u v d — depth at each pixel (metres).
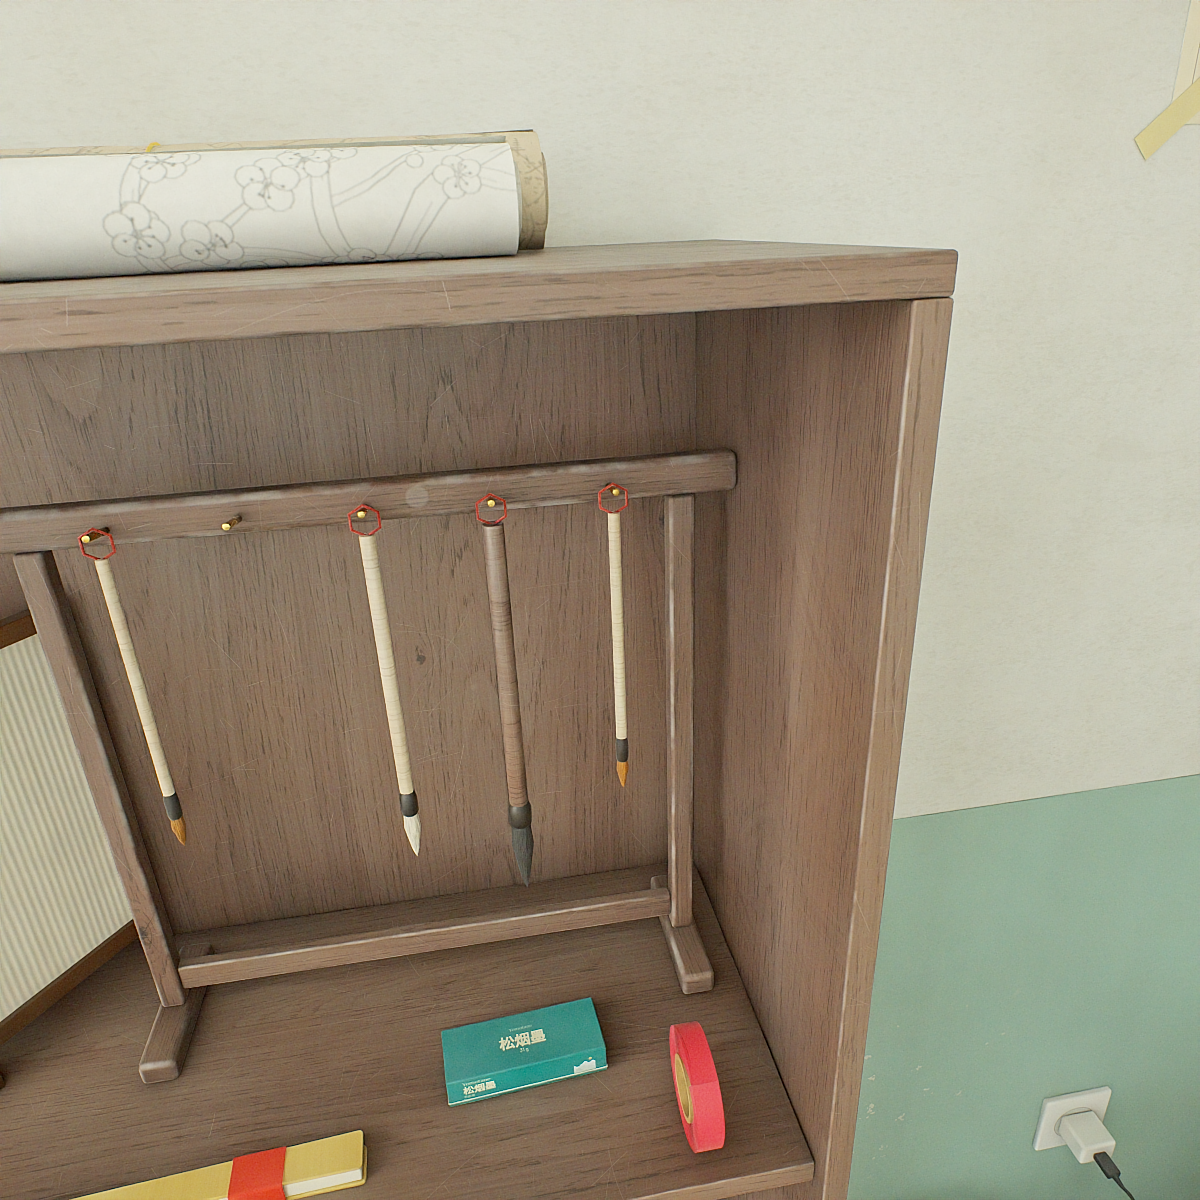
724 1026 0.601
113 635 0.598
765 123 0.550
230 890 0.696
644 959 0.659
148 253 0.373
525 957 0.666
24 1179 0.521
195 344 0.535
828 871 0.445
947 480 0.671
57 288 0.308
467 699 0.663
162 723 0.630
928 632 0.724
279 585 0.604
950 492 0.676
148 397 0.543
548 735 0.688
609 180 0.549
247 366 0.545
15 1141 0.543
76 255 0.367
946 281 0.305
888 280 0.302
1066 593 0.732
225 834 0.675
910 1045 0.927
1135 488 0.702
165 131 0.499
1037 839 0.838
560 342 0.571
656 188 0.555
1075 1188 1.092
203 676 0.621
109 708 0.619
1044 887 0.866
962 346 0.631
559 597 0.643
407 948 0.630
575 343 0.573
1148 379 0.666
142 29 0.479
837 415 0.378
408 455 0.584
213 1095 0.568
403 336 0.553
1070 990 0.936
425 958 0.669
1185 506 0.717
